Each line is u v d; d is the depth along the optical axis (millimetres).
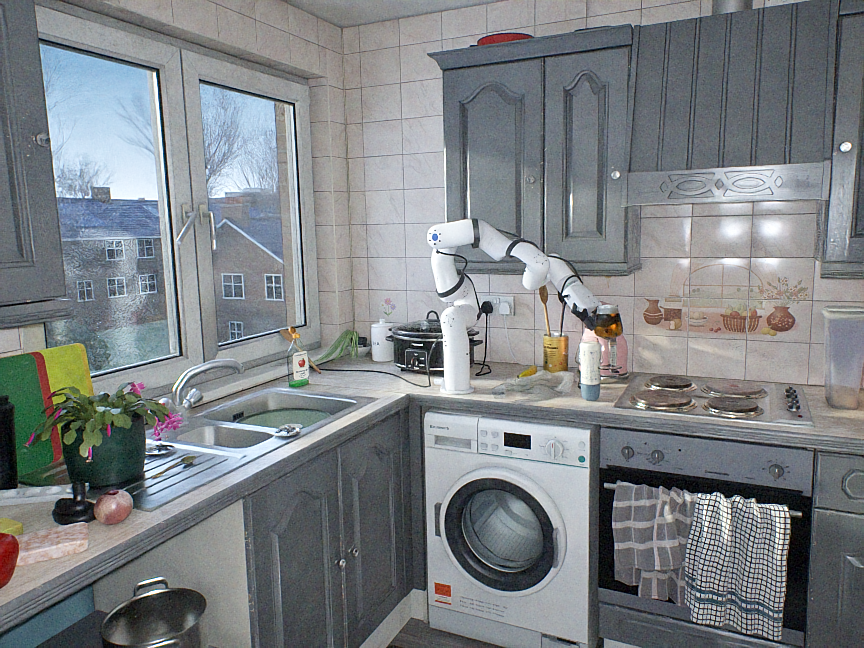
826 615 1937
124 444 1620
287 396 2452
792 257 2377
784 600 1979
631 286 2625
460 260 2575
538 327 2811
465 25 2764
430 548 2450
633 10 2486
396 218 3025
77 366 1870
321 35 2873
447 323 2365
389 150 2992
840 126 1994
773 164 1969
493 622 2387
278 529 1783
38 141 1405
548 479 2214
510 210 2460
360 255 3134
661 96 2138
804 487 1913
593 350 2217
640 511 2055
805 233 2349
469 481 2288
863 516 1864
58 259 1481
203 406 2306
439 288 2380
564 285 2156
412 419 2436
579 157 2327
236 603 1724
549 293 2770
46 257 1456
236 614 1729
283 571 1801
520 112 2403
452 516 2340
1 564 1138
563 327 2765
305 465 1875
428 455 2398
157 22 2123
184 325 2345
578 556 2207
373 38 2949
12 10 1374
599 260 2348
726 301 2486
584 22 2563
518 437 2233
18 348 1735
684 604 2071
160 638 1753
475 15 2740
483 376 2657
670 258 2549
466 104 2486
